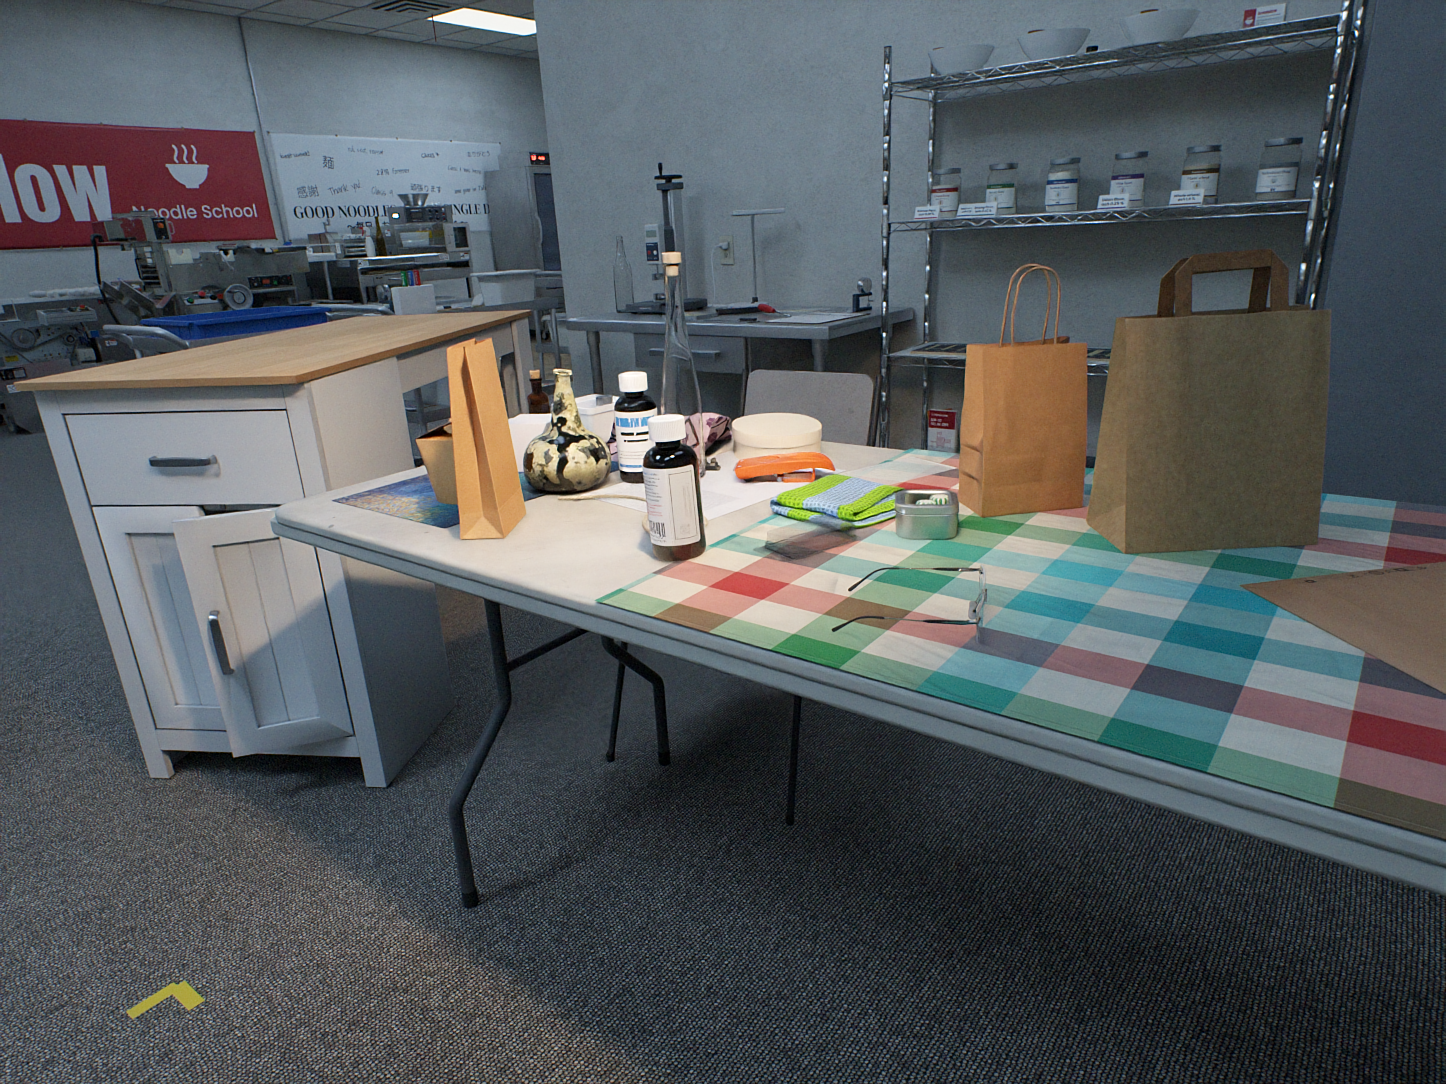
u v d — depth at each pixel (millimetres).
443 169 9583
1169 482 1013
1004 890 1577
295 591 1803
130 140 7315
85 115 7066
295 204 8423
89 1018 1419
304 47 8279
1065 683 756
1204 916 1498
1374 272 2114
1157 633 835
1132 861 1630
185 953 1537
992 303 3145
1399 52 1980
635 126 3841
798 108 3370
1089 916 1510
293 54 8213
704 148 3667
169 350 2752
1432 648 768
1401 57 1980
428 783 1977
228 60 7799
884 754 1992
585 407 1701
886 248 2927
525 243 9845
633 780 1947
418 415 3256
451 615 2855
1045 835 1709
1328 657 776
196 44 7590
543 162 9631
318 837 1818
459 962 1484
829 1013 1352
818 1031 1323
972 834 1722
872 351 3477
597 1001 1395
